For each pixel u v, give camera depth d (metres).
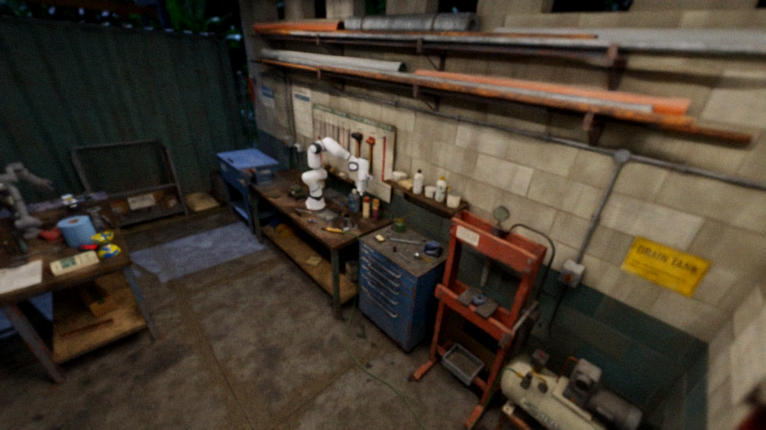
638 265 1.585
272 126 4.185
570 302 1.912
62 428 1.960
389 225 2.767
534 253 1.605
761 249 1.263
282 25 3.064
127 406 2.105
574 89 1.482
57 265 2.047
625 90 1.420
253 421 2.083
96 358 2.395
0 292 1.829
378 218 2.926
